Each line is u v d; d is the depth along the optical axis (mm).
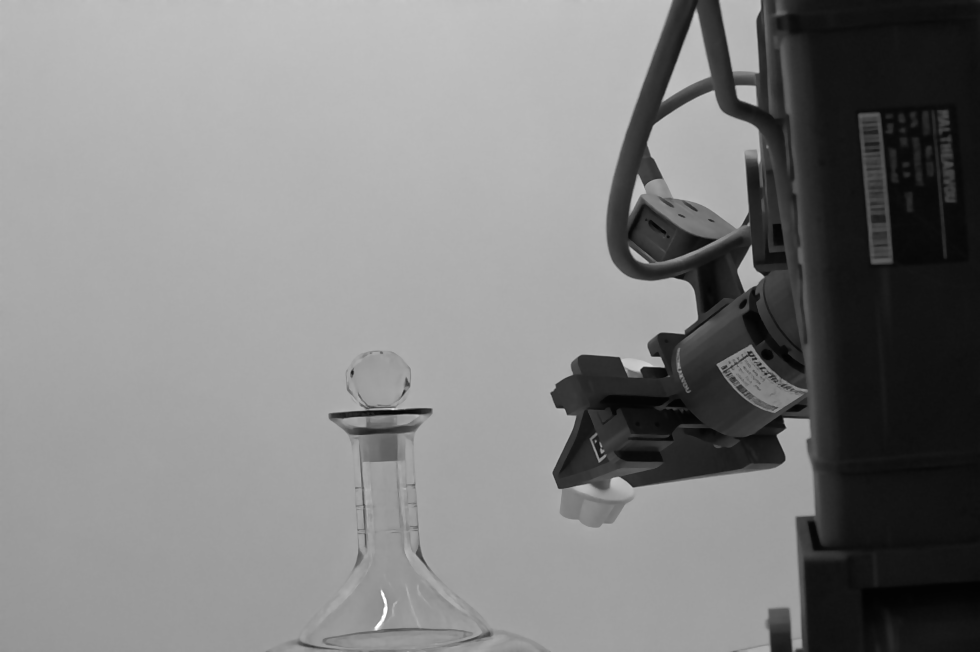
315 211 1209
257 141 1184
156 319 1121
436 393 1260
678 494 1406
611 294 1381
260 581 1150
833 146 408
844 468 414
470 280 1291
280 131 1197
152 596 1097
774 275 705
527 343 1320
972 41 402
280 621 1156
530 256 1331
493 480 1285
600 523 808
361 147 1240
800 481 1503
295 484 1176
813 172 411
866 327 411
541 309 1332
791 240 592
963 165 404
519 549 1294
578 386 706
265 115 1190
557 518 1321
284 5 1209
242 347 1160
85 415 1081
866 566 411
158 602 1099
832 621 413
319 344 1200
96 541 1076
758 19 601
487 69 1323
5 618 1030
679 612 1394
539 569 1305
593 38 1398
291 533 1169
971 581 408
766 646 1447
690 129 1460
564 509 810
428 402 1255
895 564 410
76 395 1078
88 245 1094
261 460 1160
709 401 728
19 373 1055
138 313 1113
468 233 1294
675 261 641
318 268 1206
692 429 760
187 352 1133
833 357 413
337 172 1224
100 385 1090
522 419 1309
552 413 1329
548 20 1369
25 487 1049
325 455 1194
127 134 1120
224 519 1137
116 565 1083
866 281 410
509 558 1287
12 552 1038
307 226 1204
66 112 1093
